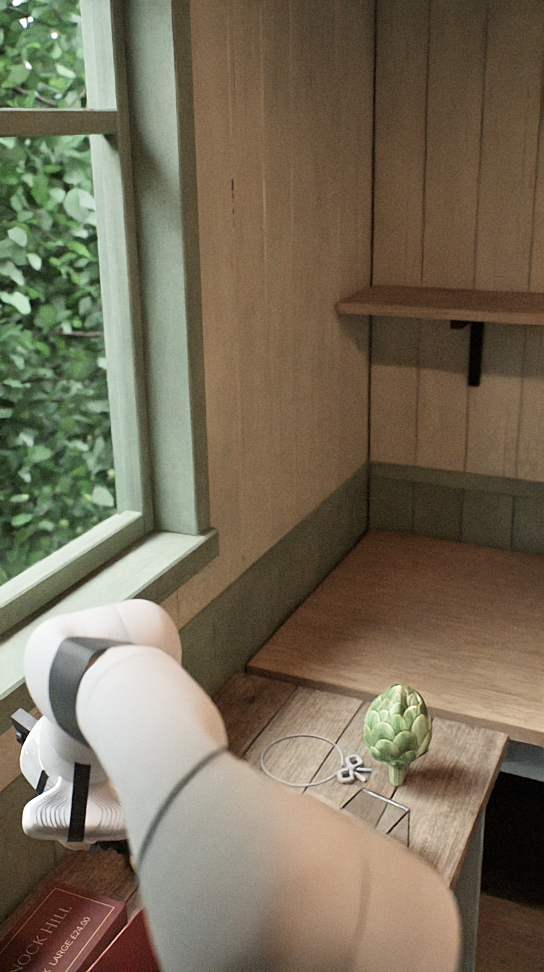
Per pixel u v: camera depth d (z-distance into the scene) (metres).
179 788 0.423
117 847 0.880
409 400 2.261
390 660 1.810
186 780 0.424
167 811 0.421
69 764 0.752
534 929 2.013
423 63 2.022
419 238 2.136
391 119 2.084
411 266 2.163
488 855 2.219
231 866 0.363
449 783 1.469
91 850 0.919
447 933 0.383
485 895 2.104
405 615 1.974
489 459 2.222
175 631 0.672
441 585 2.098
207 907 0.360
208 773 0.417
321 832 0.365
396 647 1.854
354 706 1.669
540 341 2.093
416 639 1.881
